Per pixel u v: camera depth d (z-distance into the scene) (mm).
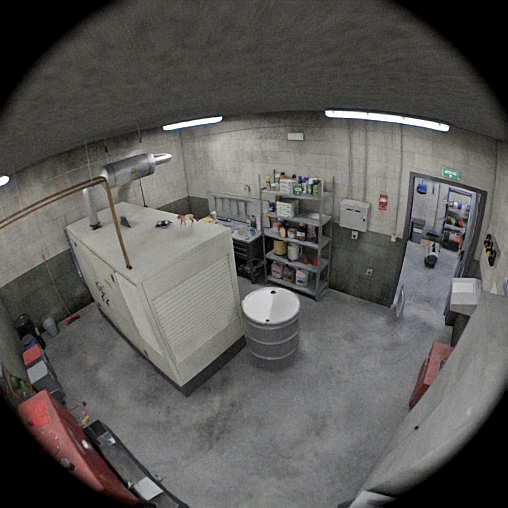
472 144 2059
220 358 3045
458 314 2969
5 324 2392
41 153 1490
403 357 2863
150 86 492
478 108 484
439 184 4850
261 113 3779
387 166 2979
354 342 3273
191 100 982
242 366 3123
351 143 3156
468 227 3017
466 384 788
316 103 1725
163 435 2197
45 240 3419
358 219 3377
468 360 926
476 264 2571
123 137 4128
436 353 2235
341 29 205
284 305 2861
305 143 3581
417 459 794
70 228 3222
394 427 2003
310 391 2687
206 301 2643
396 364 2792
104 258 2298
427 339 3024
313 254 4340
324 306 4017
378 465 1533
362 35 213
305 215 3893
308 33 234
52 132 683
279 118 3639
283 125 3657
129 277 1973
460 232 4910
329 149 3397
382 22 157
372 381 2651
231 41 265
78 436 1281
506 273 1390
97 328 3768
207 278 2561
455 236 4778
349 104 1618
